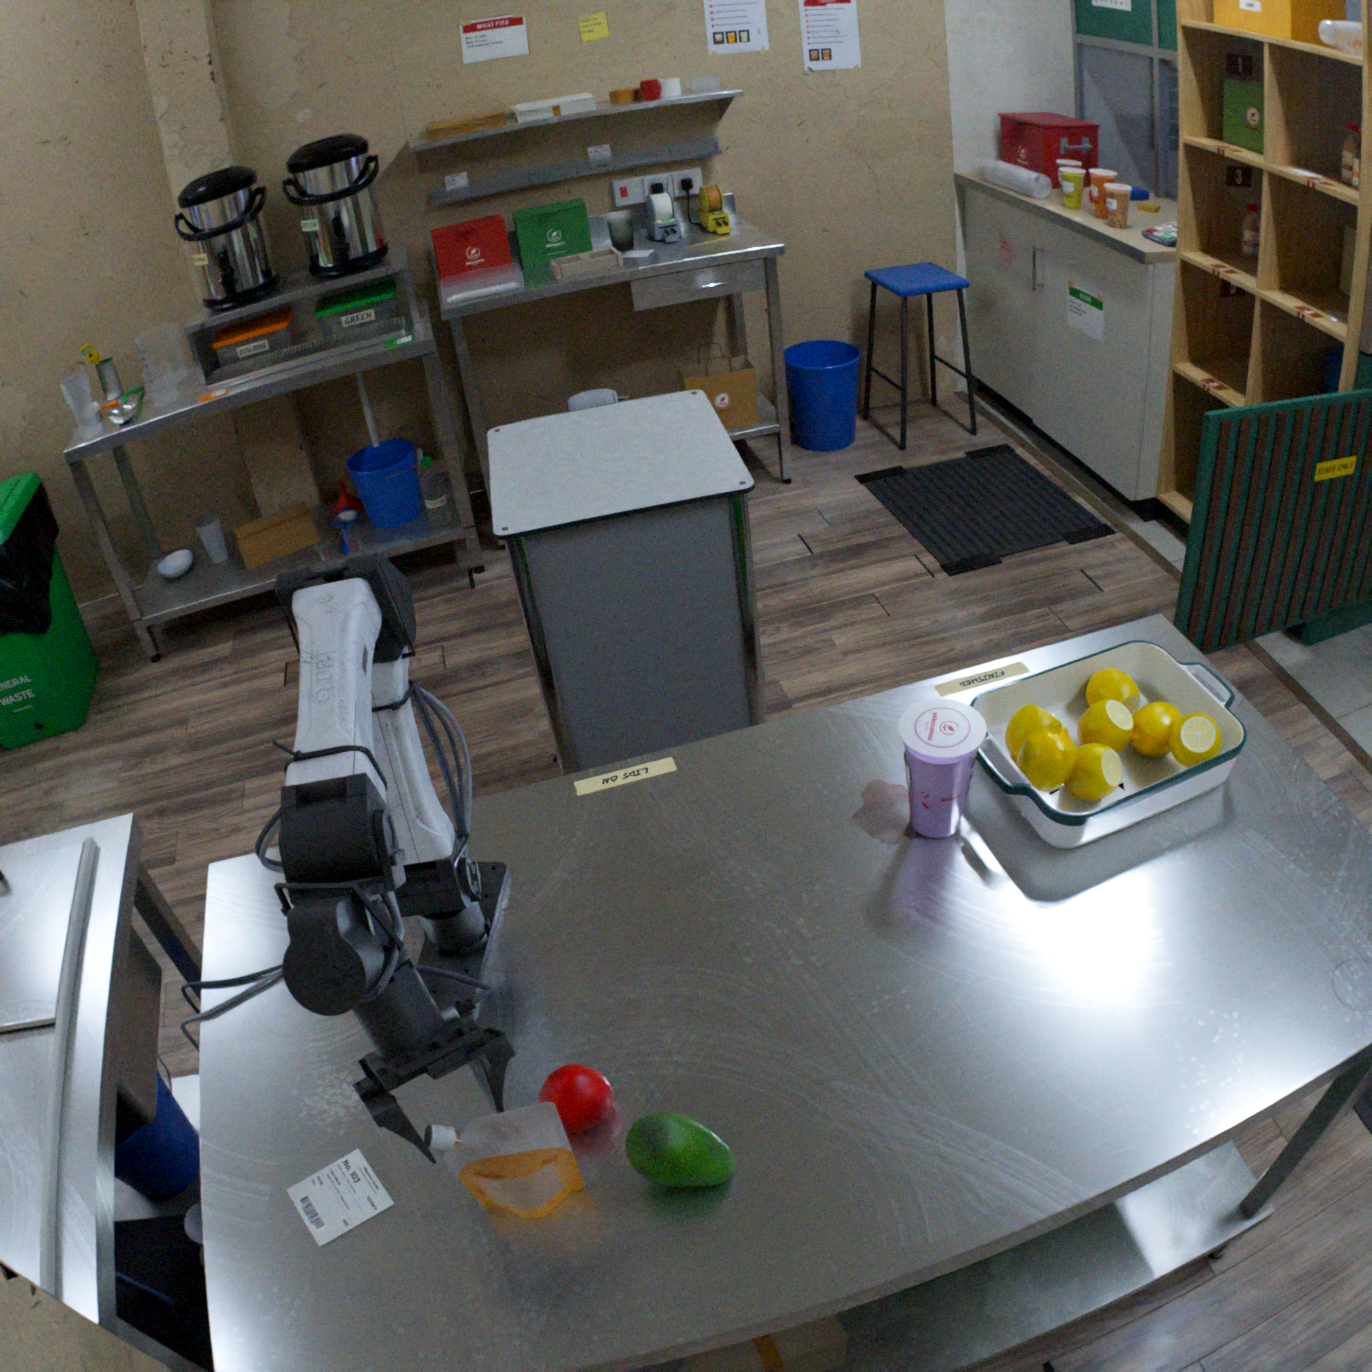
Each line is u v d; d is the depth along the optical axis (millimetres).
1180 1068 842
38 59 2320
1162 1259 1242
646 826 1171
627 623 1856
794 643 2841
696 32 2962
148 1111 1210
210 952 1066
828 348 3701
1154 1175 783
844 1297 725
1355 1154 1461
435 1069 662
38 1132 925
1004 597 2914
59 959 1116
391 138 2919
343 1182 835
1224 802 1092
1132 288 2736
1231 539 2219
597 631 1853
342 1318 724
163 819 2520
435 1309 735
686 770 1236
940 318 3836
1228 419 2020
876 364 3887
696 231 3230
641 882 1107
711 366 3402
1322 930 929
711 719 2023
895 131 3337
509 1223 802
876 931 1023
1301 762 1121
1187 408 2923
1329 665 2525
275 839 2431
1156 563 2980
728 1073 912
